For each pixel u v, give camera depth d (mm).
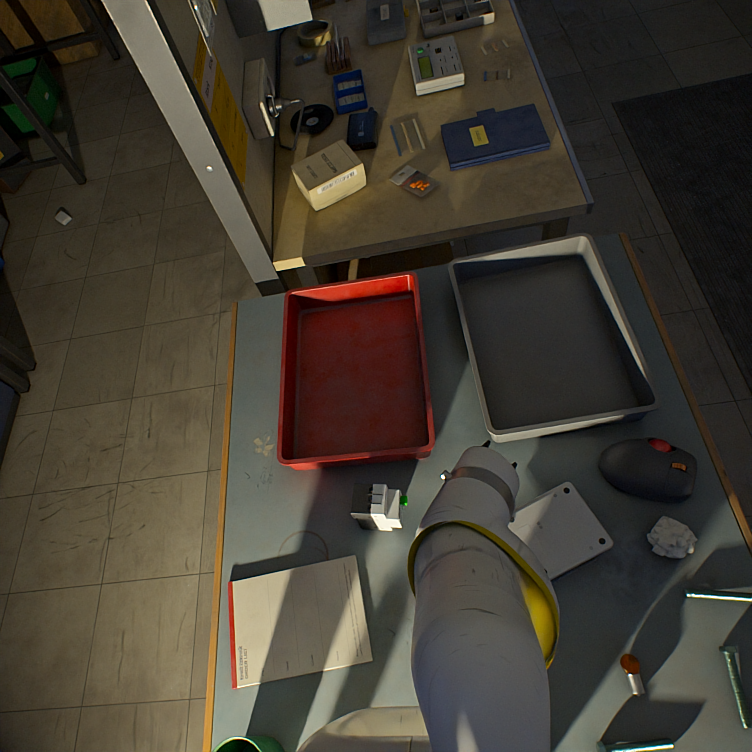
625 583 762
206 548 1710
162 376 2077
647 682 703
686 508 792
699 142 2100
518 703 286
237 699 789
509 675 289
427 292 1072
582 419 825
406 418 948
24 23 3229
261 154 1198
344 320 1077
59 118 3139
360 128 1264
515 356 963
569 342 956
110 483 1894
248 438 994
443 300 1056
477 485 548
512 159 1145
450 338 1011
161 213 2545
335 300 1083
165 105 828
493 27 1382
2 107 2925
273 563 874
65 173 2859
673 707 685
